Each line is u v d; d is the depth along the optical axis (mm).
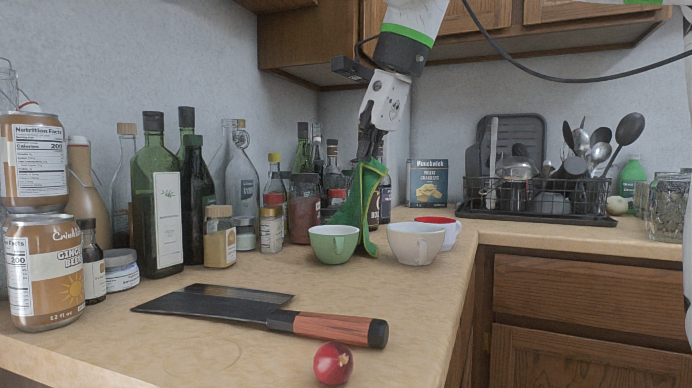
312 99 1399
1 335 388
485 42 1359
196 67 861
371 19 1034
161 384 305
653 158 1363
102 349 360
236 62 989
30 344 369
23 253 379
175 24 800
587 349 934
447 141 1637
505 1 1212
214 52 912
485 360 1053
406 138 1624
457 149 1624
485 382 1059
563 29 1175
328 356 297
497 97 1544
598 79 504
